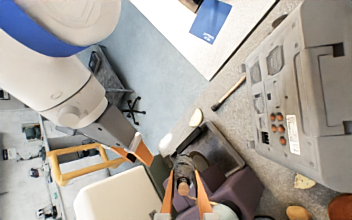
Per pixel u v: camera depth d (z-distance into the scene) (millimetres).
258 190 443
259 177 507
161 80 2045
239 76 531
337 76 224
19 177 2735
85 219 472
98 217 468
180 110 1860
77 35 121
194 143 652
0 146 2882
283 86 291
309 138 241
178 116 1885
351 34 222
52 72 142
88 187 510
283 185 465
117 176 591
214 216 145
